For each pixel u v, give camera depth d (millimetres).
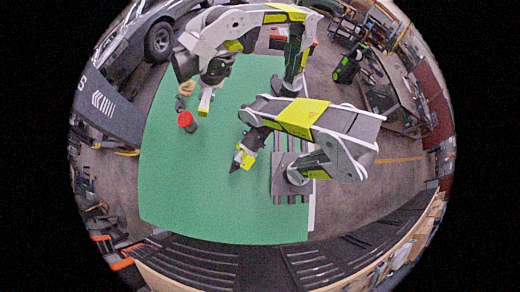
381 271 312
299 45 317
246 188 575
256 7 151
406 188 1521
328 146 174
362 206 1425
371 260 509
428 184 1319
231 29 145
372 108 1549
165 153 583
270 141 633
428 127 968
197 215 526
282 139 639
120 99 426
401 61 3403
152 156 572
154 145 587
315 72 1897
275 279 630
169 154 584
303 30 252
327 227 1347
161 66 1586
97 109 237
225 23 128
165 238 1157
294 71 444
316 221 1364
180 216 515
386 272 338
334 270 615
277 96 647
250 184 580
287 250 1121
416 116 917
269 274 702
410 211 945
